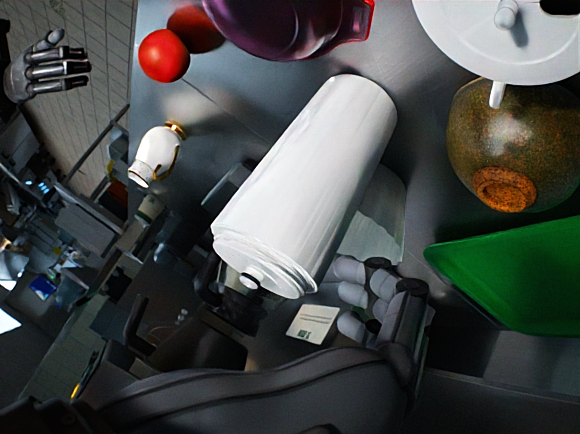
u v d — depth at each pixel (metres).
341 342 0.649
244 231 0.281
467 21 0.174
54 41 0.355
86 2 2.108
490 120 0.251
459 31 0.182
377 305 0.166
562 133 0.230
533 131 0.234
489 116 0.252
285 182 0.297
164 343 0.644
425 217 0.497
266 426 0.084
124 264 2.593
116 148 3.144
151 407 0.080
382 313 0.162
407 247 0.596
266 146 0.564
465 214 0.442
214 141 0.640
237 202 0.303
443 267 0.548
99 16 2.181
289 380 0.094
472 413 0.642
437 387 0.760
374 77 0.344
